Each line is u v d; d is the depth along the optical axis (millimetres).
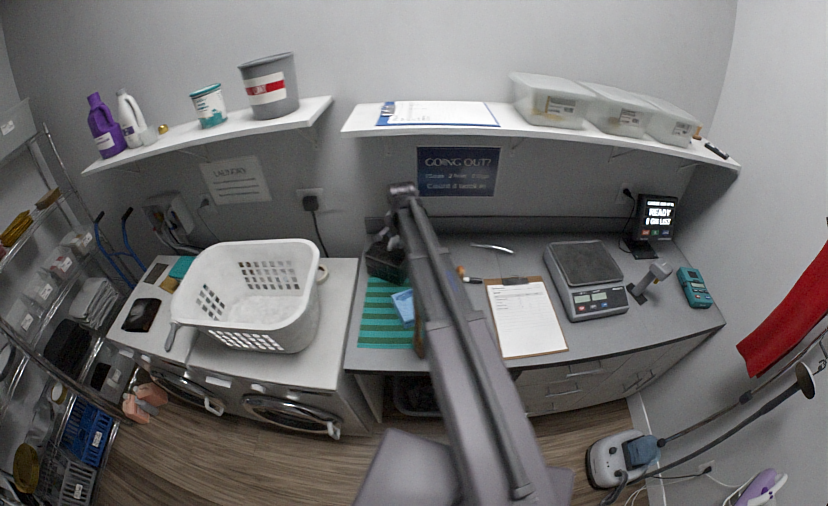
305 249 945
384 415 1463
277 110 713
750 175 575
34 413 597
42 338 884
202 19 658
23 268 802
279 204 1179
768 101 403
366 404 1269
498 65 781
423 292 470
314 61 795
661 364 937
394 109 782
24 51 448
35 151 849
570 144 934
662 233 953
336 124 944
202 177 1088
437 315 434
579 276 884
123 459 1015
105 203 1188
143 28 628
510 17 673
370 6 680
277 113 719
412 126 695
